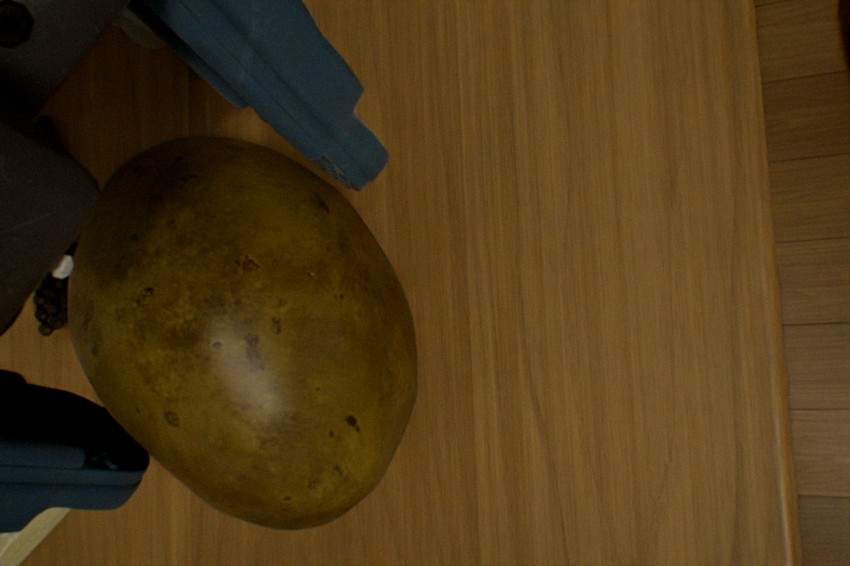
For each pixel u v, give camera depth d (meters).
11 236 0.058
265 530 0.204
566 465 0.175
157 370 0.134
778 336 0.162
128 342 0.136
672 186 0.171
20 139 0.056
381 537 0.191
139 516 0.220
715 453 0.163
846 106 0.870
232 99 0.143
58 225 0.061
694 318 0.167
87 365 0.148
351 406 0.141
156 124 0.230
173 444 0.138
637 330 0.171
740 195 0.165
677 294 0.169
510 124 0.187
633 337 0.172
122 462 0.146
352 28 0.206
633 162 0.175
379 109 0.201
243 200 0.144
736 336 0.163
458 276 0.189
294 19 0.111
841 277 0.858
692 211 0.169
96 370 0.145
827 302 0.861
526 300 0.182
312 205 0.154
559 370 0.177
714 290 0.166
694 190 0.169
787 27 0.901
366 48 0.204
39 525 0.223
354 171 0.147
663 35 0.175
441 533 0.185
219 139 0.165
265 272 0.138
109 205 0.153
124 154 0.234
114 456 0.146
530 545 0.177
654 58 0.175
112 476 0.141
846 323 0.852
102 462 0.141
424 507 0.187
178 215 0.140
